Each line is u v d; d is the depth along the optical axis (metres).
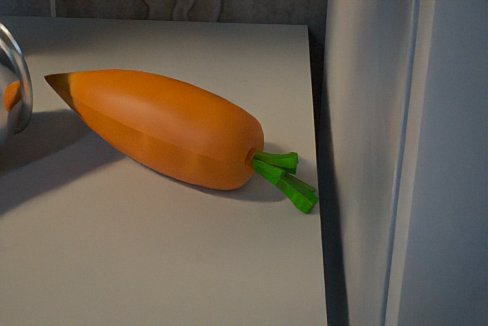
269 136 0.516
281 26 0.635
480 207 0.273
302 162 0.495
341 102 0.486
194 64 0.585
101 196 0.465
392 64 0.305
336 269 0.483
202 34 0.622
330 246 0.526
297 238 0.440
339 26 0.514
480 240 0.278
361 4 0.405
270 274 0.418
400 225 0.288
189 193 0.469
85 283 0.410
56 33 0.618
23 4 0.636
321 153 0.623
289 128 0.524
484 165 0.267
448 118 0.261
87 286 0.408
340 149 0.483
